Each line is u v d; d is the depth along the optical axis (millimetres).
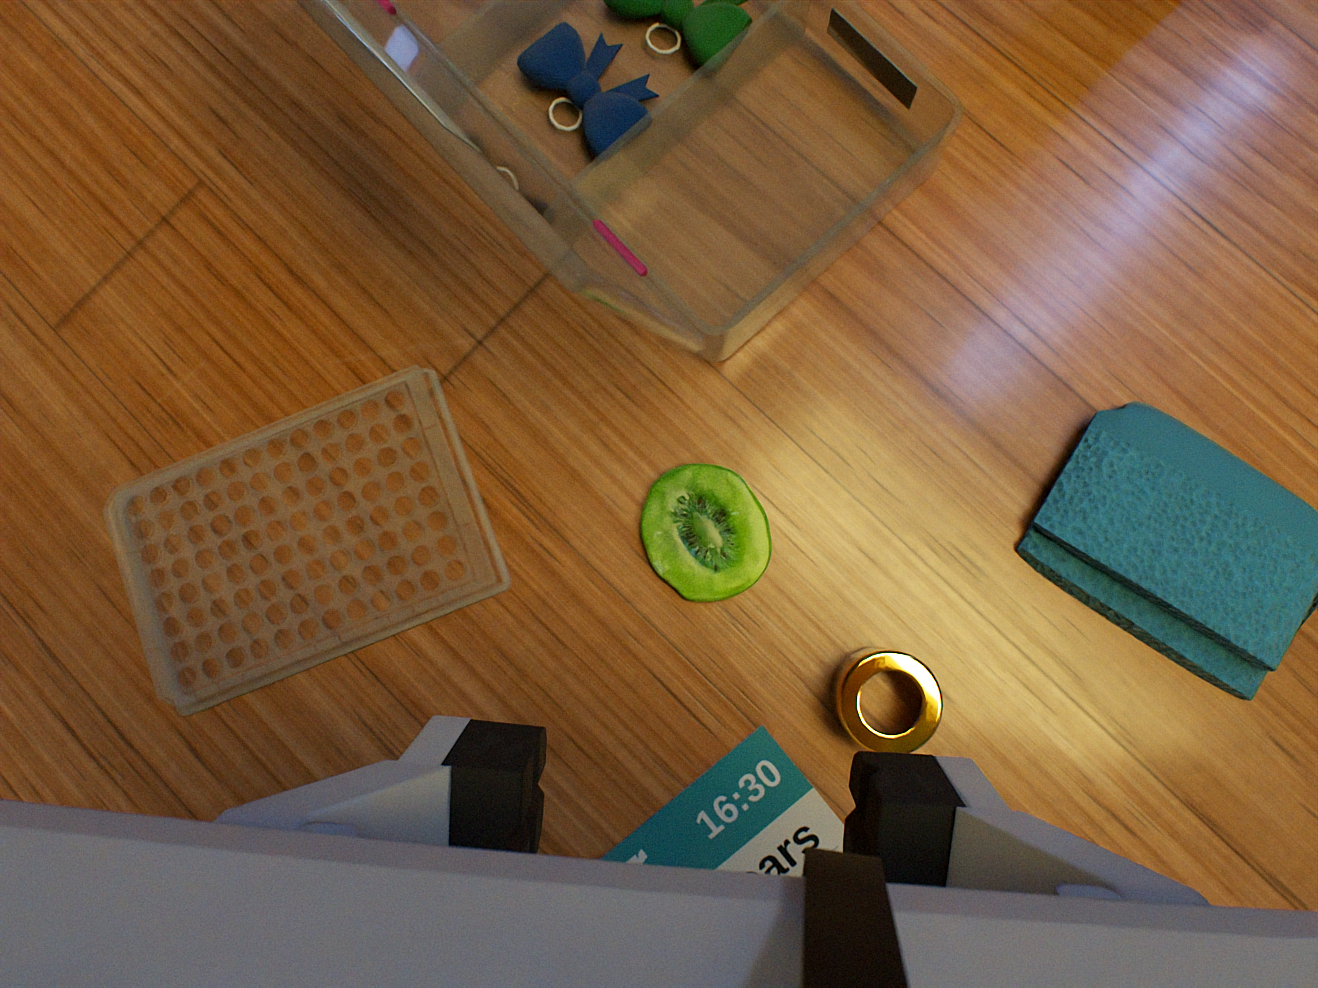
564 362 317
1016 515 301
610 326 318
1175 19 320
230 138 337
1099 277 309
